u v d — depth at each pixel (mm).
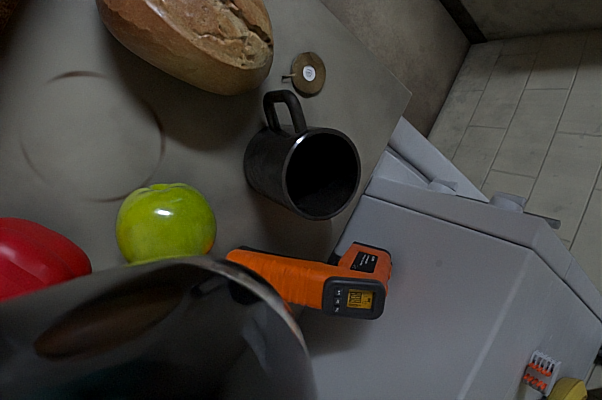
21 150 252
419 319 348
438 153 597
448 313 328
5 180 249
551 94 1339
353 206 437
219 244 355
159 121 302
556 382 417
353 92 403
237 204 357
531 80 1439
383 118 434
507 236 318
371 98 419
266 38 276
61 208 275
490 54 1684
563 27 1381
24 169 255
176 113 309
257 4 255
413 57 1619
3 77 235
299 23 352
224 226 354
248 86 288
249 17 251
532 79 1437
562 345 400
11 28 230
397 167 546
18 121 247
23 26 235
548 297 336
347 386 374
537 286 314
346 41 385
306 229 407
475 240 340
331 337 424
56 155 266
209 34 237
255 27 261
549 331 361
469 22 1669
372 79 414
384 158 529
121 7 220
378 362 360
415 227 403
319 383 405
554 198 1168
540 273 312
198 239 267
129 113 289
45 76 251
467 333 305
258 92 345
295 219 397
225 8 242
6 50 232
